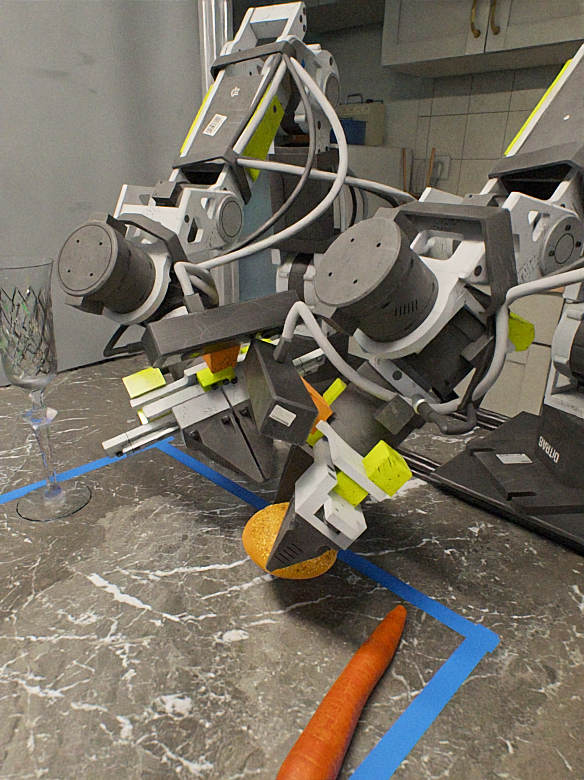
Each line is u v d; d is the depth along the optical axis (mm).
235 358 442
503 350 339
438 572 467
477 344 351
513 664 383
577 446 515
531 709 353
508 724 343
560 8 1461
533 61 1722
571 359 500
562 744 333
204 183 549
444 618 420
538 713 350
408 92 2125
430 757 323
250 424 444
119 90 841
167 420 440
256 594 440
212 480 596
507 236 320
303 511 326
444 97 2034
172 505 552
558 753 328
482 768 318
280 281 729
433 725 341
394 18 1754
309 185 652
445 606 431
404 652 390
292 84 535
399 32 1763
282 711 347
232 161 486
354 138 1876
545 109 396
